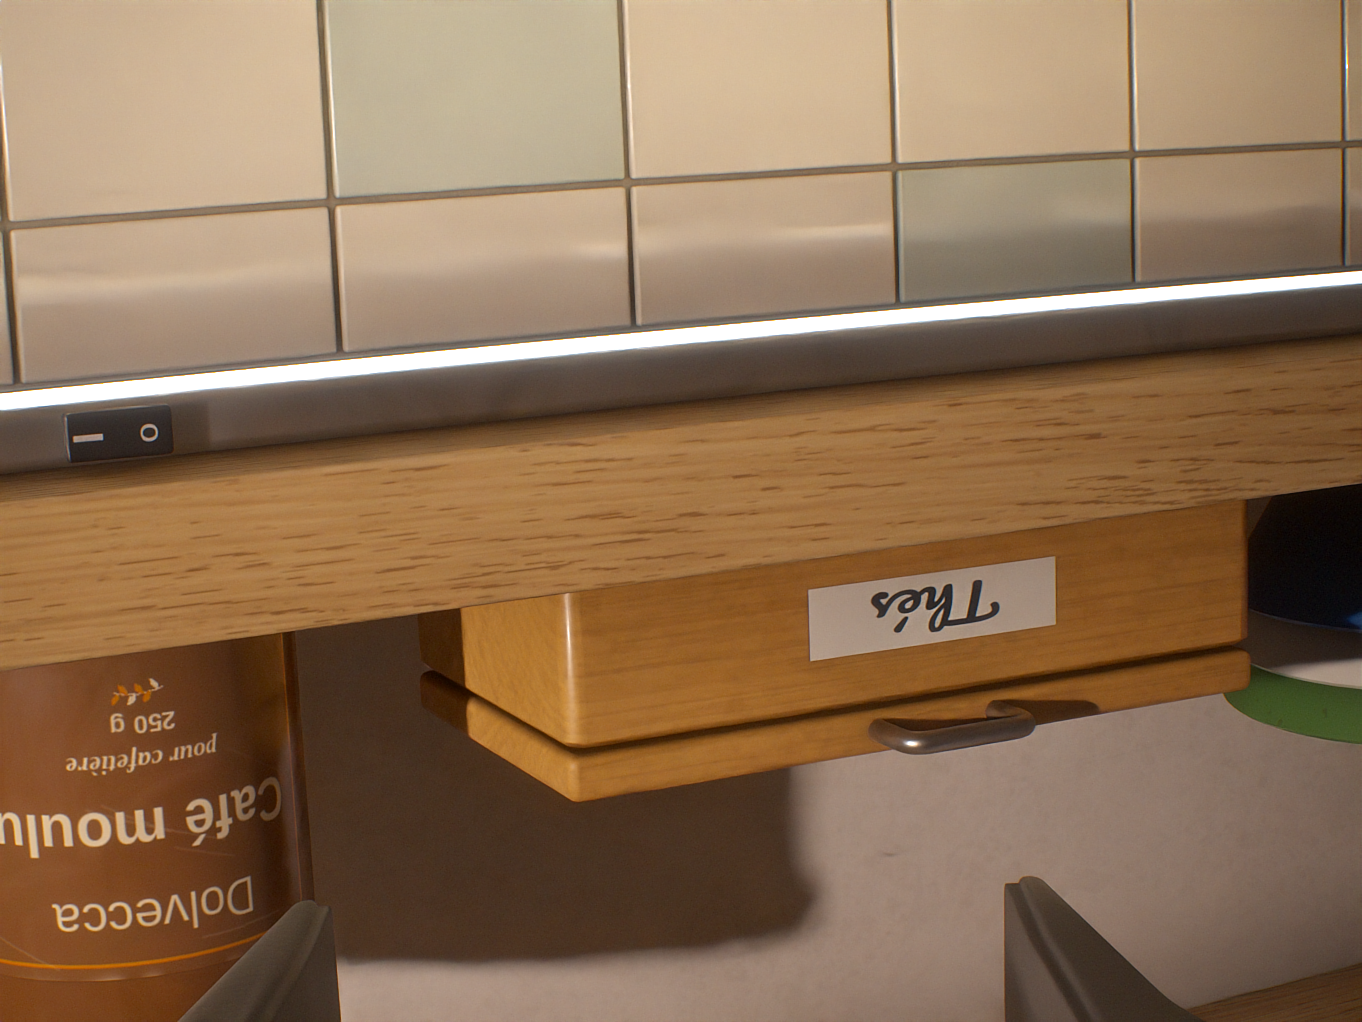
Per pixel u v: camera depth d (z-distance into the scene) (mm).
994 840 887
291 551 522
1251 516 915
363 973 789
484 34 747
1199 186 871
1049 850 899
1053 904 175
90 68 698
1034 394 596
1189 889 931
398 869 788
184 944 587
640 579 559
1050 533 648
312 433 558
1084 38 840
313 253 735
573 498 548
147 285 715
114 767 574
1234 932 944
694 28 777
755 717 623
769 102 792
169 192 714
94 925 581
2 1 684
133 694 572
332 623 529
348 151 735
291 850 611
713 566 566
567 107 763
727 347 600
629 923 828
